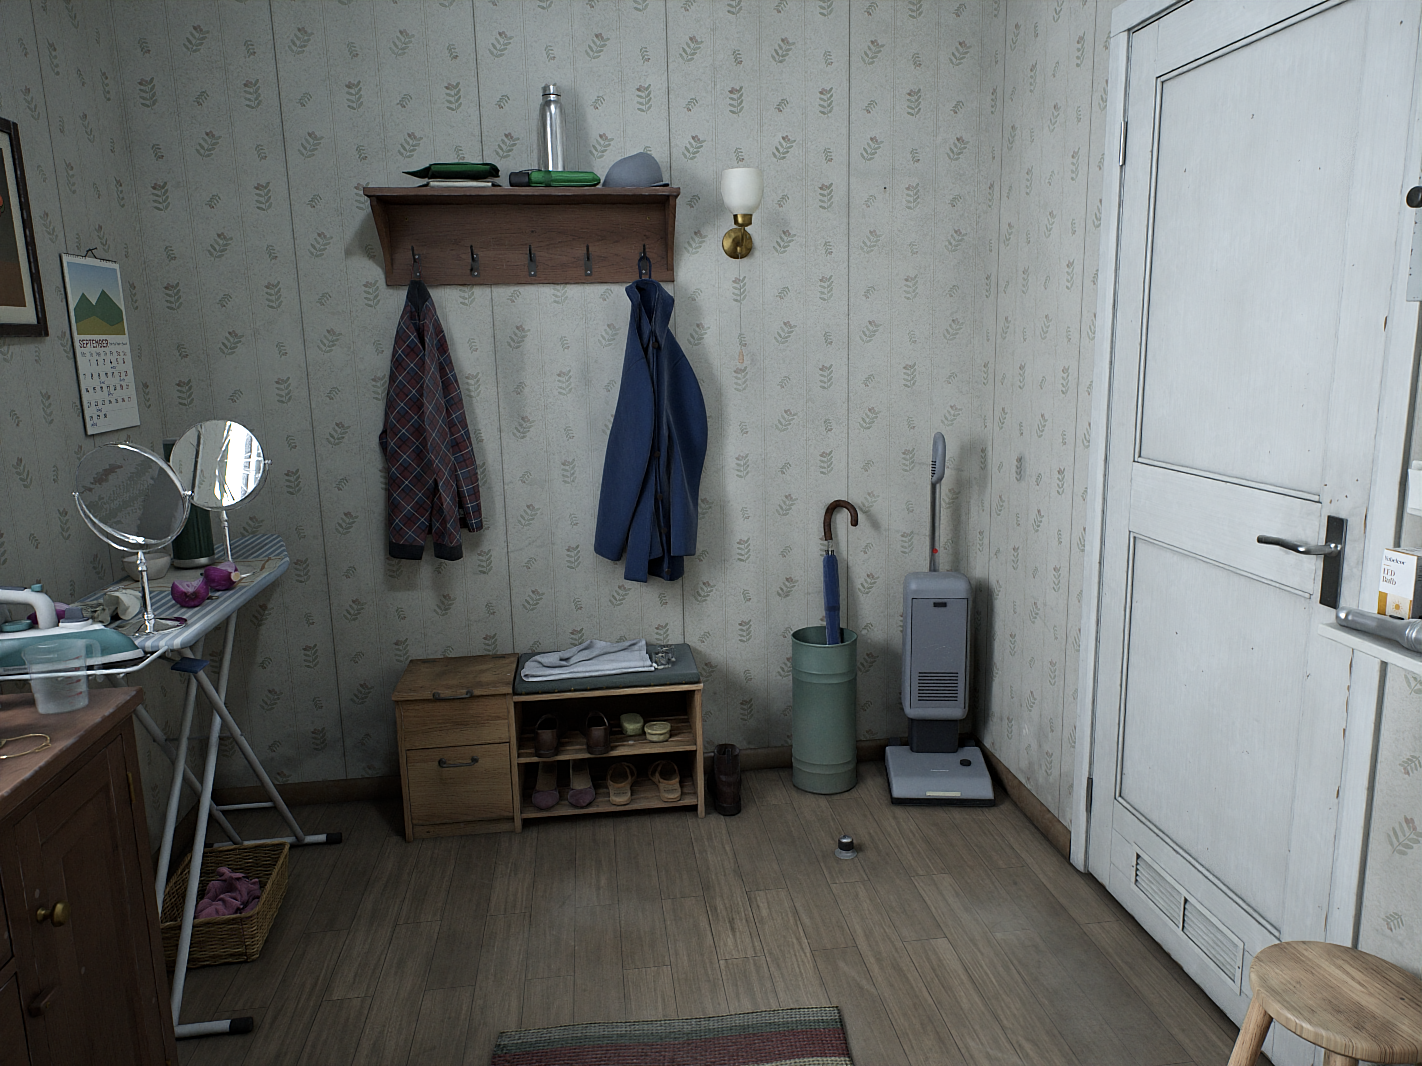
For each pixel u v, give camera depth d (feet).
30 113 7.460
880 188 9.946
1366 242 5.300
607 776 10.246
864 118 9.802
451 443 9.586
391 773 10.379
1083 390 8.335
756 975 7.391
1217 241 6.589
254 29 8.963
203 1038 6.864
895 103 9.815
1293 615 6.037
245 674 9.994
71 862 4.710
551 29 9.283
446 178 9.208
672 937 7.877
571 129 9.464
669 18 9.401
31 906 4.364
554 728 10.092
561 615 10.311
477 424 9.847
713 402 10.116
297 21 8.996
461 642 10.224
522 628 10.281
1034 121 9.001
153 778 8.961
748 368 10.100
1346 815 5.567
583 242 9.609
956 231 10.125
